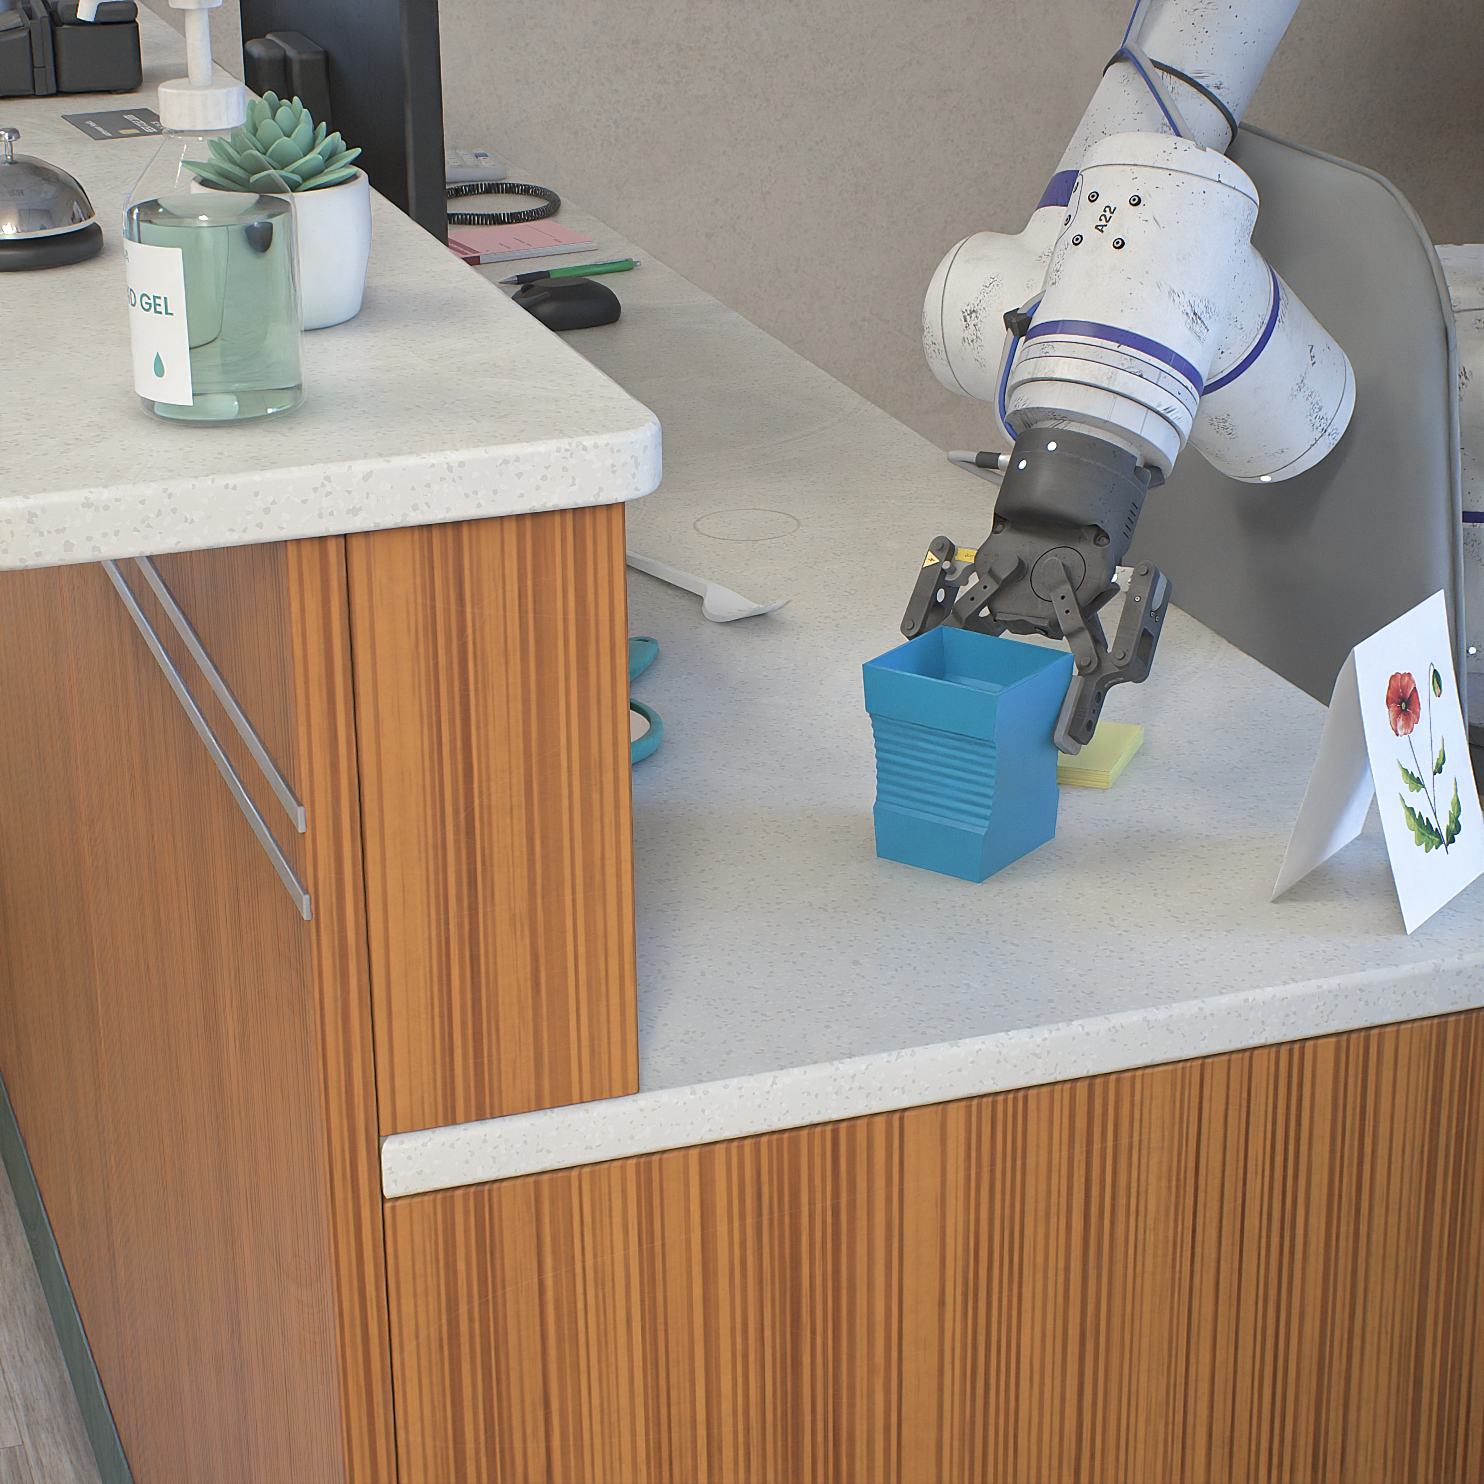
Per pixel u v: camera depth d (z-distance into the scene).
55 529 1.310
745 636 2.082
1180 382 1.773
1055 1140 1.580
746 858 1.752
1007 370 1.808
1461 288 2.410
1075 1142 1.585
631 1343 1.539
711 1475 1.579
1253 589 2.190
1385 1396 1.703
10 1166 2.949
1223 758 1.879
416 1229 1.481
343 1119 1.451
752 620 2.111
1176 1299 1.637
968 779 1.709
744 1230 1.539
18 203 1.659
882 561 2.220
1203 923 1.668
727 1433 1.574
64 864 2.270
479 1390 1.520
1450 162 3.996
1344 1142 1.639
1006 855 1.735
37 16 2.119
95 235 1.691
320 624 1.371
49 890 2.383
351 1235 1.472
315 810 1.398
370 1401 1.504
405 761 1.407
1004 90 3.774
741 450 2.472
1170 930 1.661
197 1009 1.762
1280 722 1.931
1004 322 1.817
